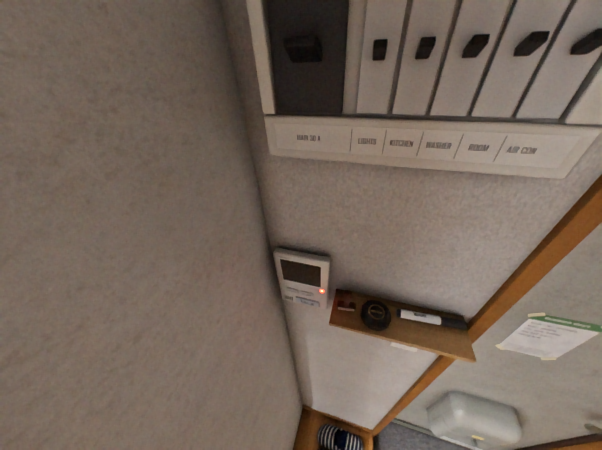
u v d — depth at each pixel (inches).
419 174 11.67
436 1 6.31
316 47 7.06
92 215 6.06
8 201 4.59
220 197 11.36
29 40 4.54
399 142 8.73
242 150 12.67
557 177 7.99
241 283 14.89
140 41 6.59
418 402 44.74
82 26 5.30
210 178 10.42
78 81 5.37
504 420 33.42
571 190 10.18
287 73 8.47
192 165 9.24
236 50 10.46
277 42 7.95
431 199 12.35
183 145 8.65
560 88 6.70
